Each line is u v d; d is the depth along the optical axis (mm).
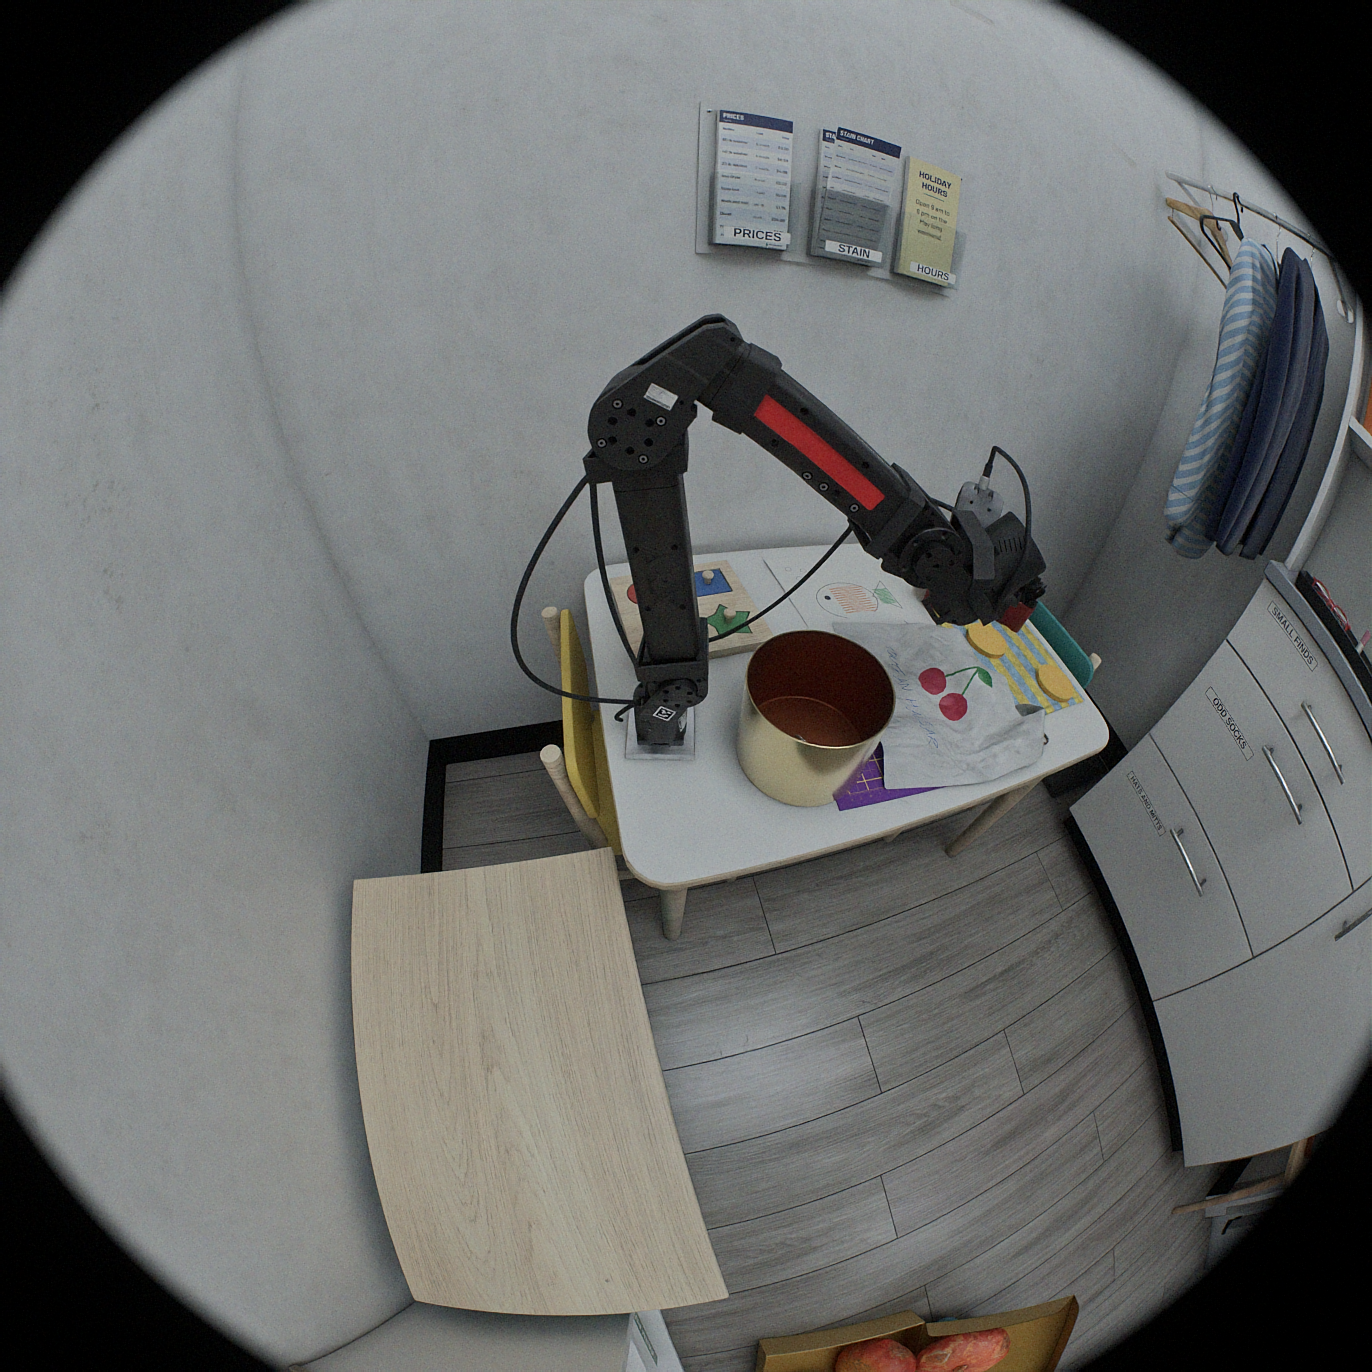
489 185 335
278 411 463
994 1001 762
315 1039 374
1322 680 261
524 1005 485
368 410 521
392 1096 382
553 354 543
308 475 555
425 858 899
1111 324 527
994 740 562
